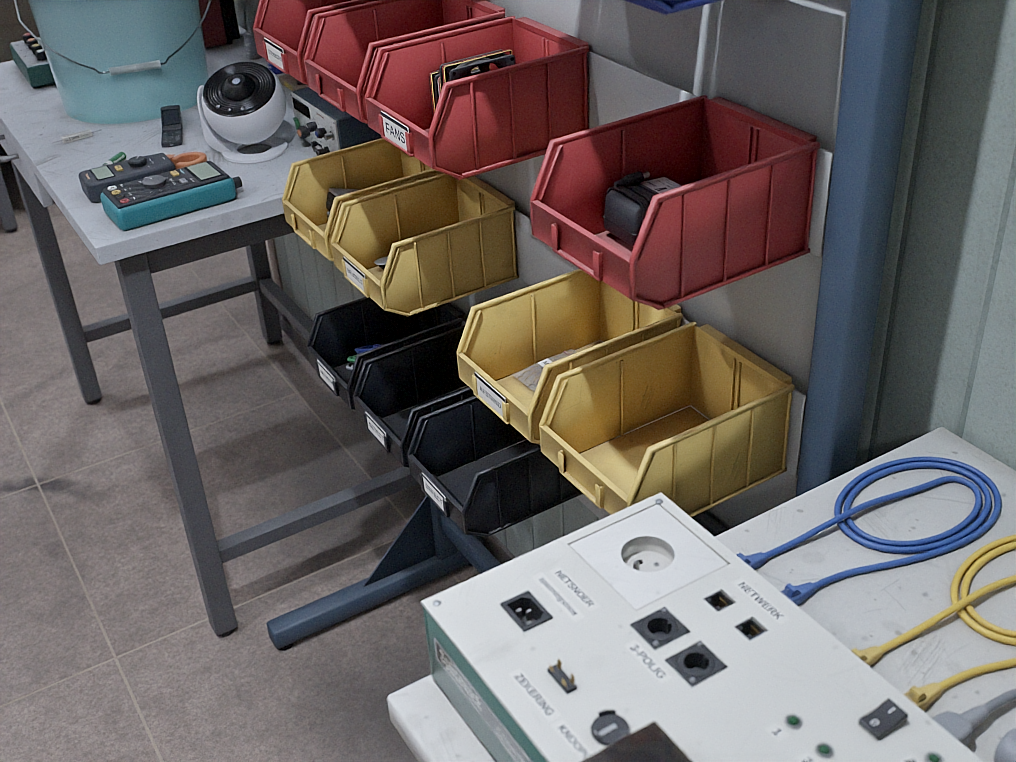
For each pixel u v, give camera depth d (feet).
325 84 4.379
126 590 7.186
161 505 7.875
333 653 6.660
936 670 2.739
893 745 2.256
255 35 4.887
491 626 2.576
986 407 3.404
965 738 2.508
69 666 6.673
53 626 6.952
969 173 3.185
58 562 7.436
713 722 2.324
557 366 3.744
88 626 6.938
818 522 3.200
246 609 6.995
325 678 6.504
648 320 4.122
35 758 6.132
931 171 3.296
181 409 5.948
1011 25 2.925
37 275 10.847
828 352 3.361
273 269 9.429
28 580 7.306
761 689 2.389
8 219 11.577
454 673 2.611
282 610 6.973
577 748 2.286
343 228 4.906
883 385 3.755
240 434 8.530
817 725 2.305
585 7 3.945
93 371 8.821
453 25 4.216
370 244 5.013
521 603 2.650
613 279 3.057
